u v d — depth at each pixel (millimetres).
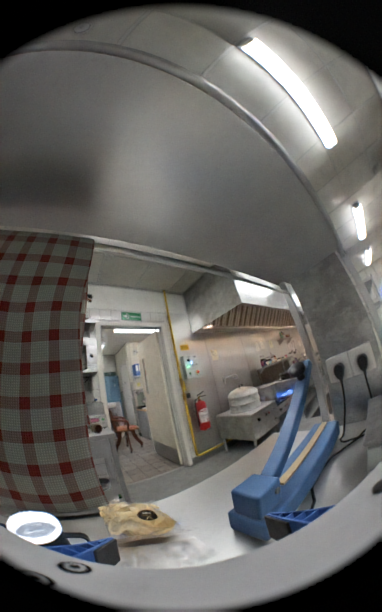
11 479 64
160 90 98
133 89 91
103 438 1087
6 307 140
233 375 2880
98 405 1449
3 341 126
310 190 200
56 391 135
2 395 104
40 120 86
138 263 2236
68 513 590
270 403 2148
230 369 3032
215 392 2646
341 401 403
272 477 185
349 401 377
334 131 690
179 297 3177
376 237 2269
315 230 361
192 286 3001
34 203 186
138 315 2570
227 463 1711
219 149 183
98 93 85
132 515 184
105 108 106
